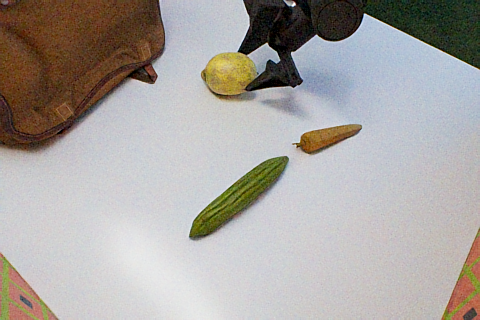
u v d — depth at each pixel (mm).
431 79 630
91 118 516
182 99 552
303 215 454
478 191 498
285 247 427
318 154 512
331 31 397
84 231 418
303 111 559
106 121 515
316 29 397
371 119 561
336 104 574
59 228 417
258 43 549
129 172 469
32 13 359
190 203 450
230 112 545
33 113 427
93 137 497
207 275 400
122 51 515
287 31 462
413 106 587
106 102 536
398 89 608
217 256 414
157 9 544
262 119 542
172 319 371
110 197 446
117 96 545
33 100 417
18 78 380
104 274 391
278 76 463
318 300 394
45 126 452
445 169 516
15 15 345
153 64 593
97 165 471
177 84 570
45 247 403
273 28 472
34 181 450
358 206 468
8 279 337
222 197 421
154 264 402
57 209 431
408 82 620
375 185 489
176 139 507
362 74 623
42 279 383
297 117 551
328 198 471
